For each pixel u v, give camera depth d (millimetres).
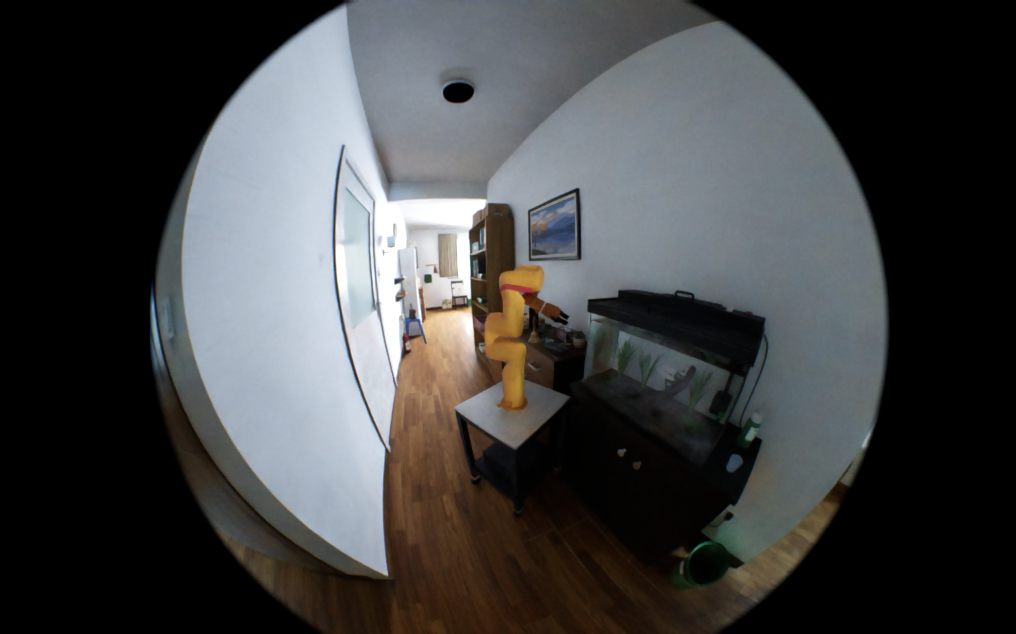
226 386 139
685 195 588
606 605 297
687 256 661
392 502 852
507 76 723
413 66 488
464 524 804
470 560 592
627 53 384
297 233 470
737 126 247
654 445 521
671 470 457
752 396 438
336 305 884
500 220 2019
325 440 527
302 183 417
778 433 303
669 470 464
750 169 298
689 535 318
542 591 430
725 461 362
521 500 830
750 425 363
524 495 853
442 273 6362
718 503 277
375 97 643
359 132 805
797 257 246
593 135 904
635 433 596
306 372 527
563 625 231
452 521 813
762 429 373
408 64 458
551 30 322
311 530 207
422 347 3392
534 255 1795
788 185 188
